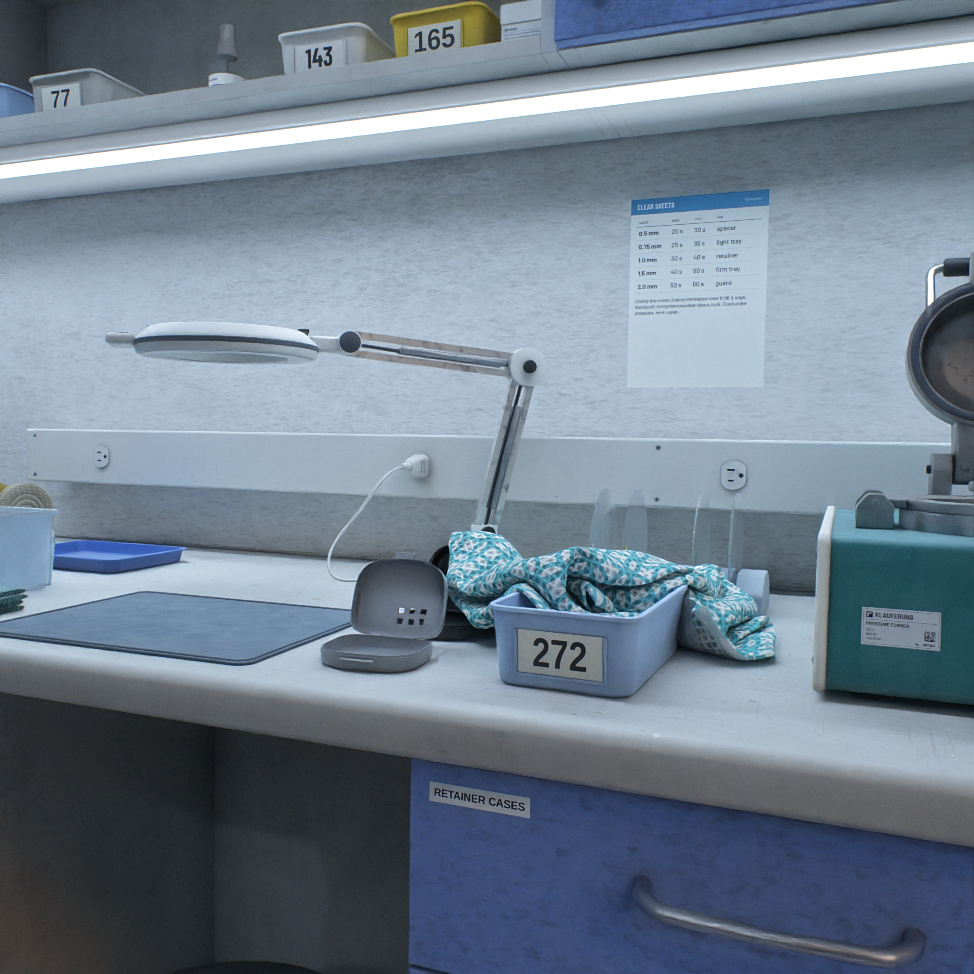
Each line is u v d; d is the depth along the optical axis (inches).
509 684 26.72
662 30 34.26
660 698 25.53
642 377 46.43
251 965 45.04
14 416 62.81
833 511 34.47
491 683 26.80
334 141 47.60
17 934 43.10
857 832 21.37
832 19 32.97
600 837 23.68
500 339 49.56
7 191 58.68
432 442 48.09
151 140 45.70
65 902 45.74
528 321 48.93
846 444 40.67
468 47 37.42
